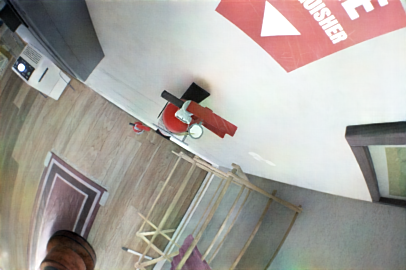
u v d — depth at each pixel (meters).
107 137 1.237
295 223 0.556
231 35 0.163
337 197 0.456
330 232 0.403
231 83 0.254
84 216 1.107
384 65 0.076
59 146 1.062
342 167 0.281
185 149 1.481
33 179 0.925
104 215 1.185
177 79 0.336
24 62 0.566
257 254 0.609
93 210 1.146
